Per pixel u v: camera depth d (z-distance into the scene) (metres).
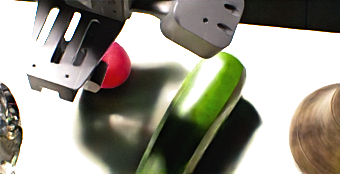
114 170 0.735
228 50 0.788
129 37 0.787
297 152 0.739
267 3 1.693
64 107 0.756
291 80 0.780
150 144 0.712
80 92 0.762
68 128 0.748
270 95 0.772
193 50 0.635
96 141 0.745
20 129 0.622
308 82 0.780
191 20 0.617
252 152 0.749
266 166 0.745
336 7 1.699
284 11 1.688
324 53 0.793
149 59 0.780
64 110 0.755
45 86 0.642
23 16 0.789
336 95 0.701
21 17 0.789
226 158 0.746
